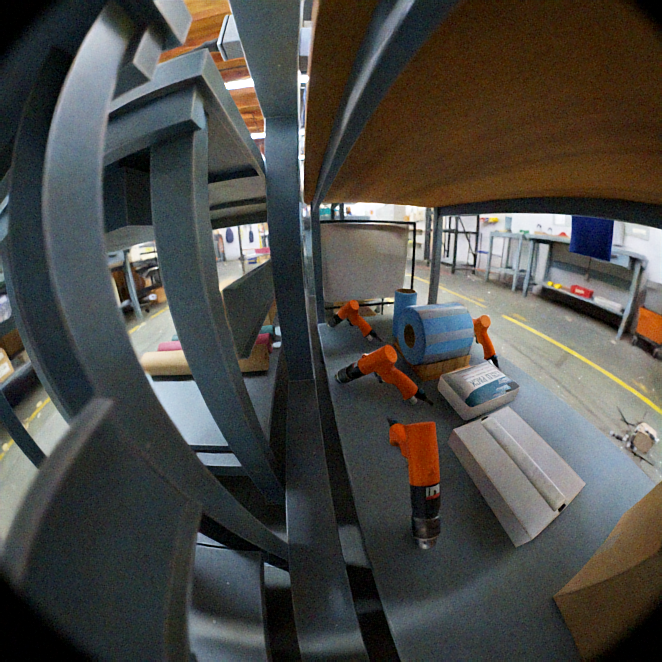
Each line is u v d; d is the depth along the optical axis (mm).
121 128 99
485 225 3322
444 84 118
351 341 856
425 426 266
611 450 196
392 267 1140
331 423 735
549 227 2042
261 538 203
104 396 67
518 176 316
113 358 80
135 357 100
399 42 52
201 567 136
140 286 2643
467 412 423
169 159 156
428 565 163
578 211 305
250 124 4464
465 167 344
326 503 330
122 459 64
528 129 145
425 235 5493
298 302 624
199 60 87
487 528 194
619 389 539
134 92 78
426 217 5303
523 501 188
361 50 82
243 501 426
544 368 889
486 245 3405
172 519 79
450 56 78
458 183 473
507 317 1623
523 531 145
